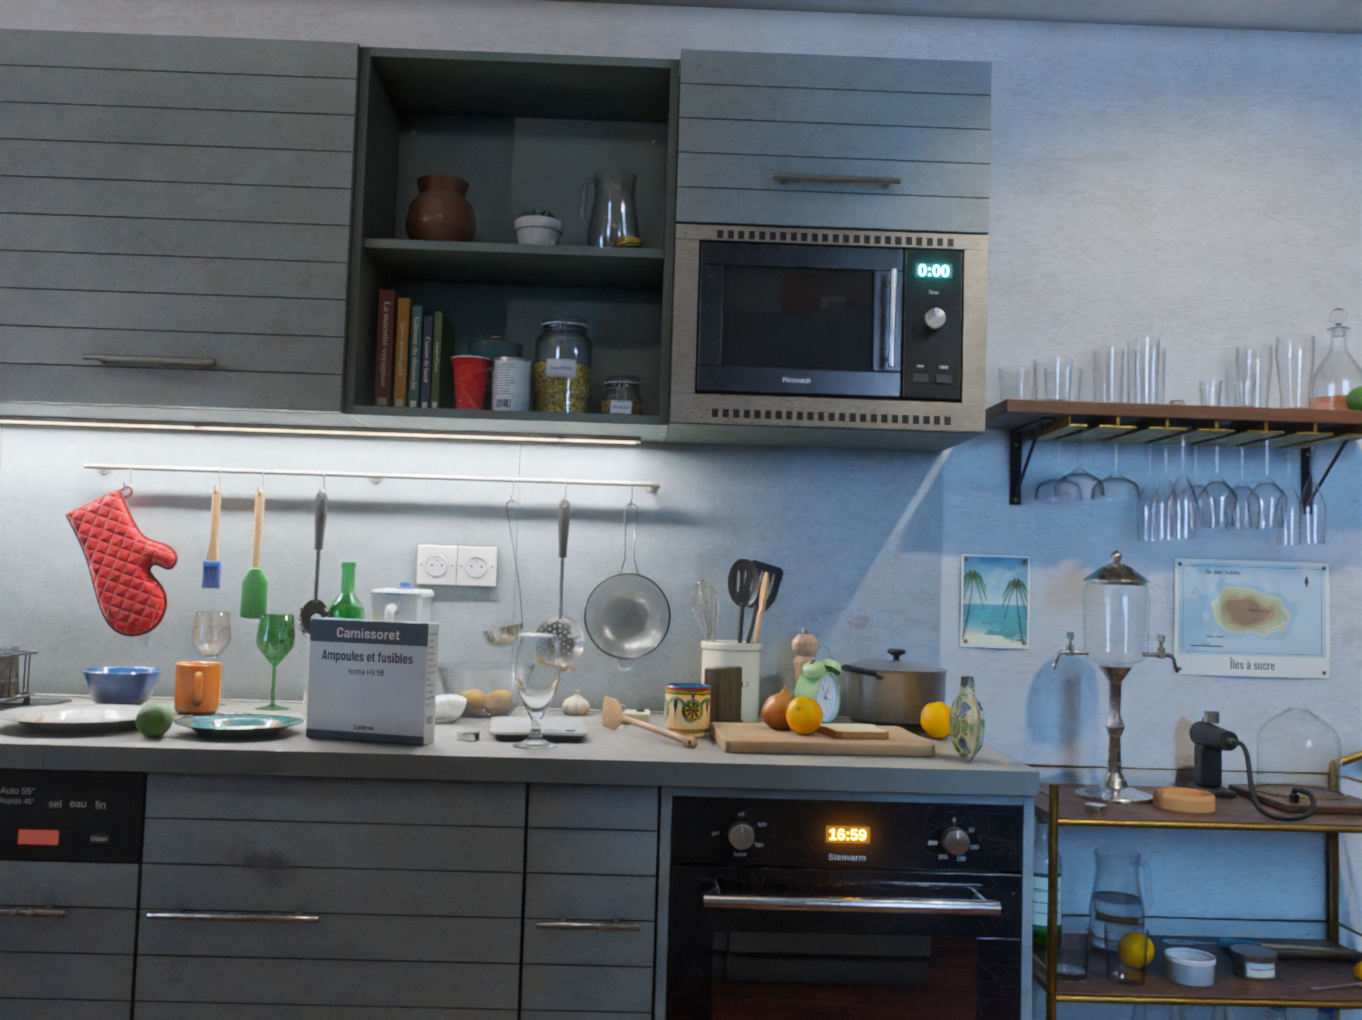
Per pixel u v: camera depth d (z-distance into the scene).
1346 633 2.654
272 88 2.346
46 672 2.577
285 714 2.382
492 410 2.338
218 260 2.323
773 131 2.334
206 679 2.326
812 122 2.338
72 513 2.529
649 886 1.932
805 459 2.644
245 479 2.612
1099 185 2.702
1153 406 2.400
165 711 2.005
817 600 2.626
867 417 2.308
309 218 2.332
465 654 2.601
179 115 2.338
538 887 1.928
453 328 2.592
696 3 2.689
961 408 2.314
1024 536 2.650
